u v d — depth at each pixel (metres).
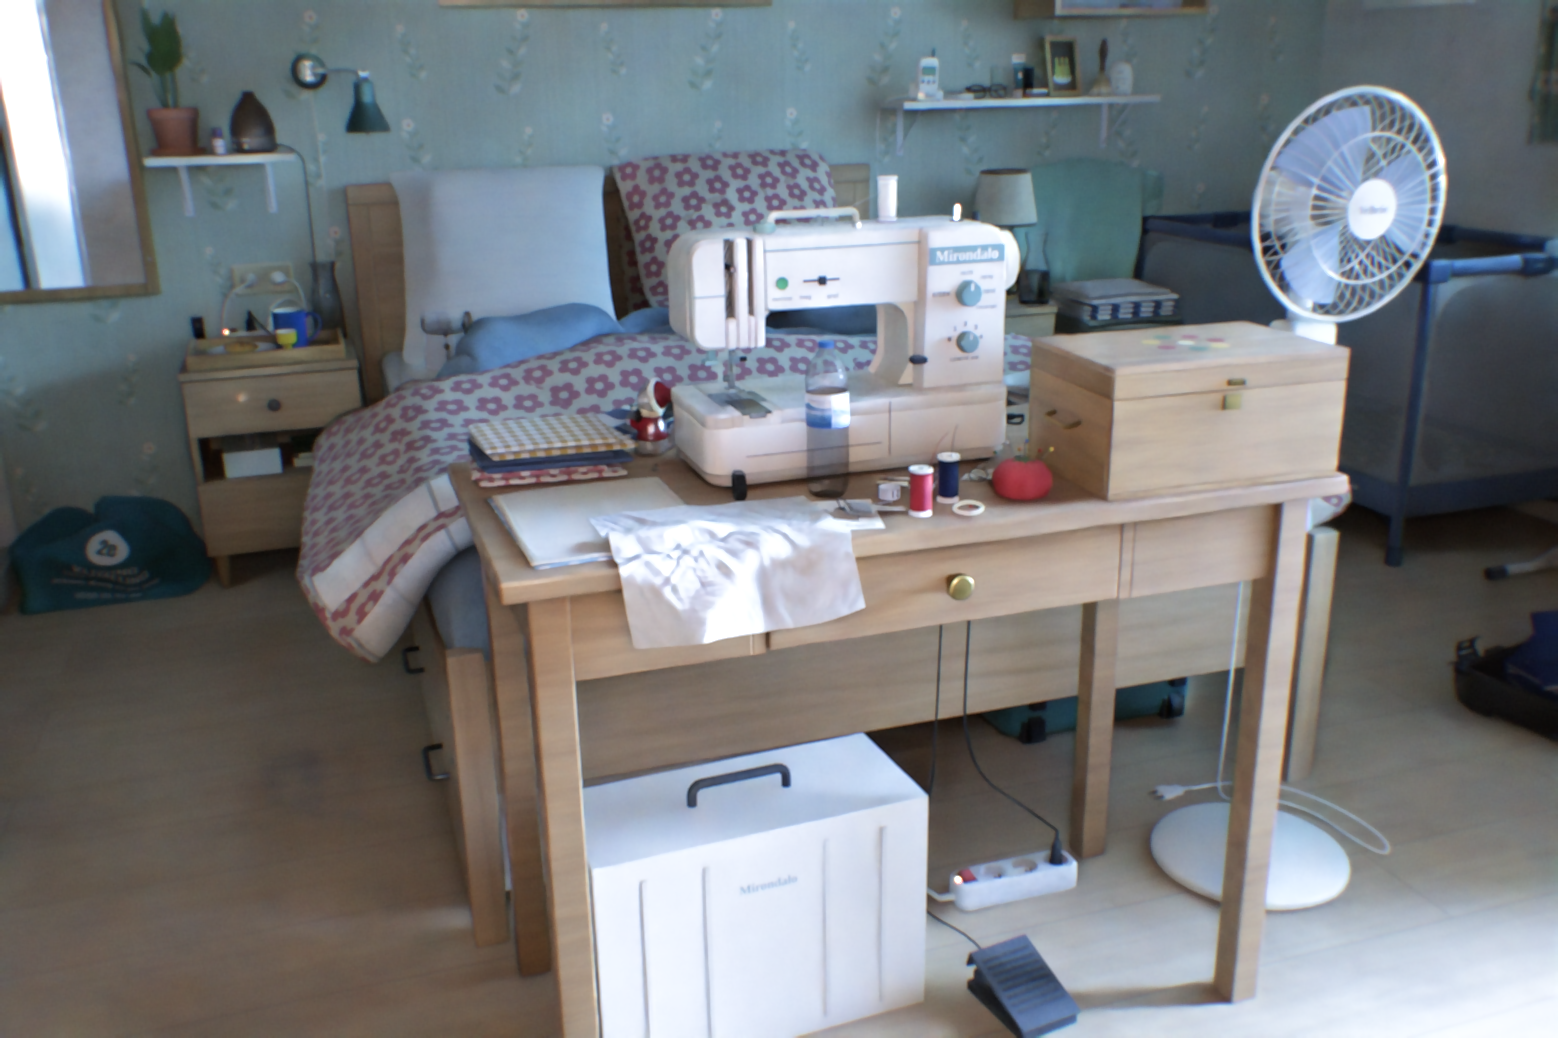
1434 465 3.417
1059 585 1.576
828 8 3.855
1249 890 1.803
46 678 2.959
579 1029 1.537
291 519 3.422
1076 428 1.592
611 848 1.669
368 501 2.306
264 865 2.233
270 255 3.585
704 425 1.585
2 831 2.352
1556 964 1.924
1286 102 4.406
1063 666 2.208
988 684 2.172
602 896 1.639
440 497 1.979
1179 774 2.461
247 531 3.396
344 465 2.540
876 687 2.108
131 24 3.334
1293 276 1.911
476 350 2.980
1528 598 3.229
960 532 1.475
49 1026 1.861
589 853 1.659
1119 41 4.162
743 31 3.800
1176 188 4.371
